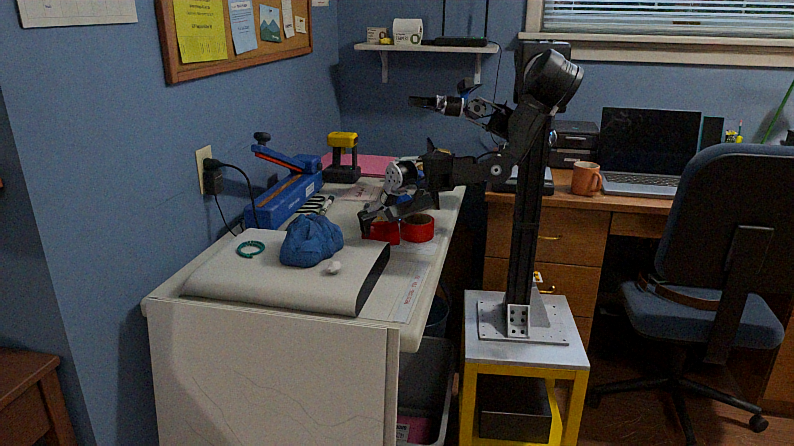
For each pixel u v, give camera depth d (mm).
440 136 2390
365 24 2275
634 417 1854
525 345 1439
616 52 2105
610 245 2416
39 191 888
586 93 2197
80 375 1014
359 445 1076
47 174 901
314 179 1706
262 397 1095
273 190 1553
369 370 1029
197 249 1379
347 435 1076
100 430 1080
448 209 1635
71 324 982
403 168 1202
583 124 2047
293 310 1088
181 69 1226
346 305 1045
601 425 1818
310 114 2081
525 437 1539
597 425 1818
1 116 822
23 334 996
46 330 979
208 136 1384
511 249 1458
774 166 1291
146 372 1213
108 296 1072
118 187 1074
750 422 1797
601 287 2500
